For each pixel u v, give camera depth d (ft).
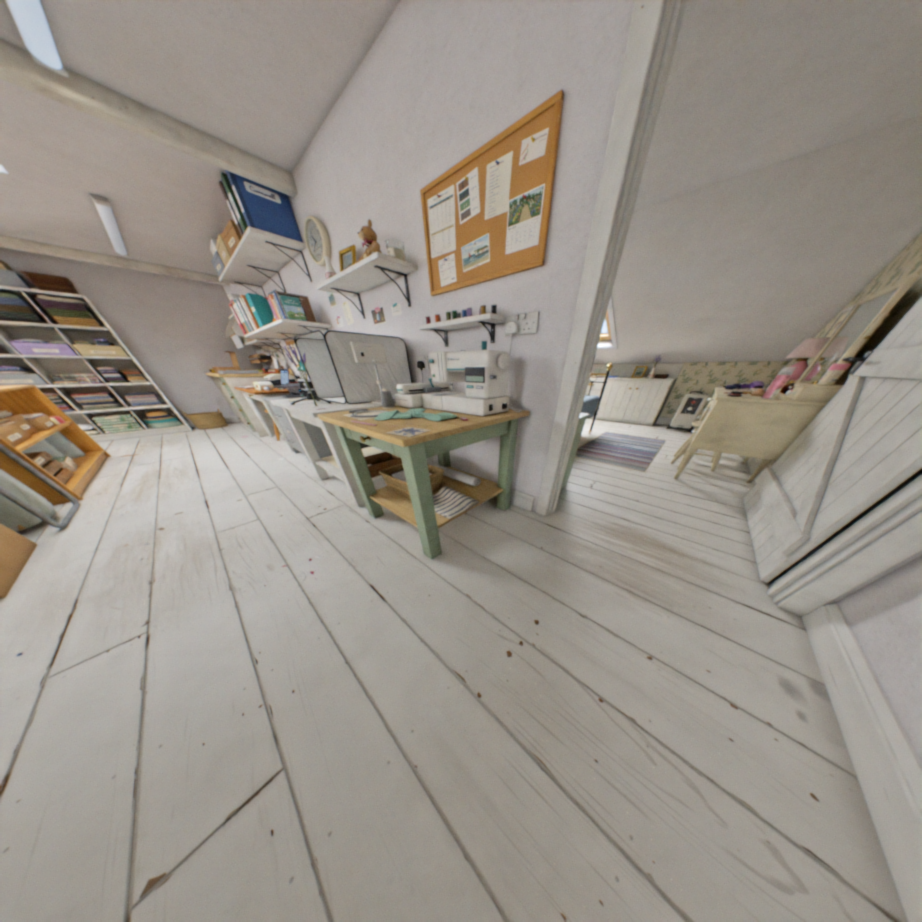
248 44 2.668
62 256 7.092
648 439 9.013
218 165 3.938
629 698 1.950
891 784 1.424
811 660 2.200
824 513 2.563
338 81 3.013
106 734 1.762
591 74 1.852
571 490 5.280
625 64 1.711
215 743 1.720
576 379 2.909
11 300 6.912
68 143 3.832
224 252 5.944
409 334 4.431
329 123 3.459
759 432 4.514
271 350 9.147
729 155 4.073
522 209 2.485
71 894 1.225
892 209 4.353
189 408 10.824
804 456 3.513
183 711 1.881
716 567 3.229
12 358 7.654
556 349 2.941
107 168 4.310
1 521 3.656
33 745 1.712
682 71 2.919
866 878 1.260
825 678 2.053
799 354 5.487
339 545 3.646
